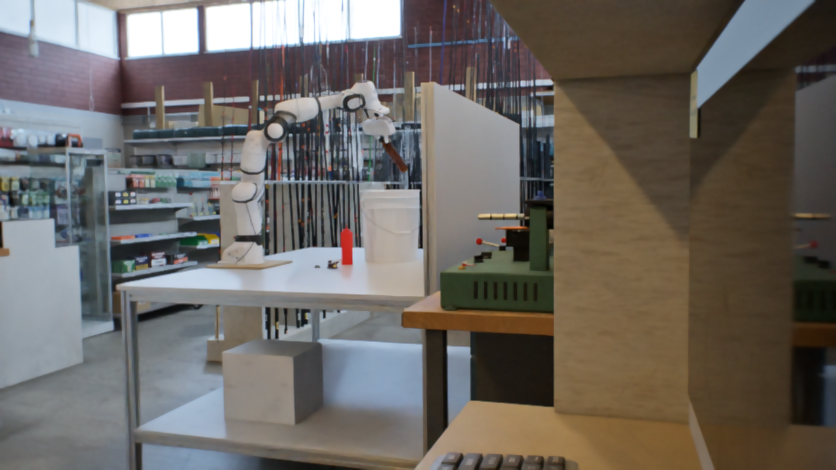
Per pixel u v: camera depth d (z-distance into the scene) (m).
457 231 2.599
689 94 0.776
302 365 2.826
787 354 0.250
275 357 2.773
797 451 0.236
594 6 0.483
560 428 0.786
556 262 0.831
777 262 0.265
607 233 0.811
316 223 5.355
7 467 2.980
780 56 0.262
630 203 0.801
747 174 0.326
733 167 0.364
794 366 0.240
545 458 0.653
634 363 0.811
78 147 5.491
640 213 0.799
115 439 3.293
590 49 0.635
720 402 0.405
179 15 13.750
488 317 1.493
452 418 2.826
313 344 2.966
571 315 0.829
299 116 3.327
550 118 9.890
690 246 0.565
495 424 0.801
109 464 2.994
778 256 0.264
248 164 3.271
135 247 6.326
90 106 13.378
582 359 0.828
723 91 0.398
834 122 0.198
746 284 0.327
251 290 2.545
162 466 2.964
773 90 0.274
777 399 0.265
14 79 11.765
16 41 11.801
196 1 13.494
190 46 13.719
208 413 2.929
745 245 0.330
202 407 3.011
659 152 0.789
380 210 3.390
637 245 0.802
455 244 2.572
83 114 13.212
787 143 0.251
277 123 3.232
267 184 4.580
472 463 0.636
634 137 0.796
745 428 0.329
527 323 1.468
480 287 1.535
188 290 2.625
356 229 6.092
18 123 9.699
